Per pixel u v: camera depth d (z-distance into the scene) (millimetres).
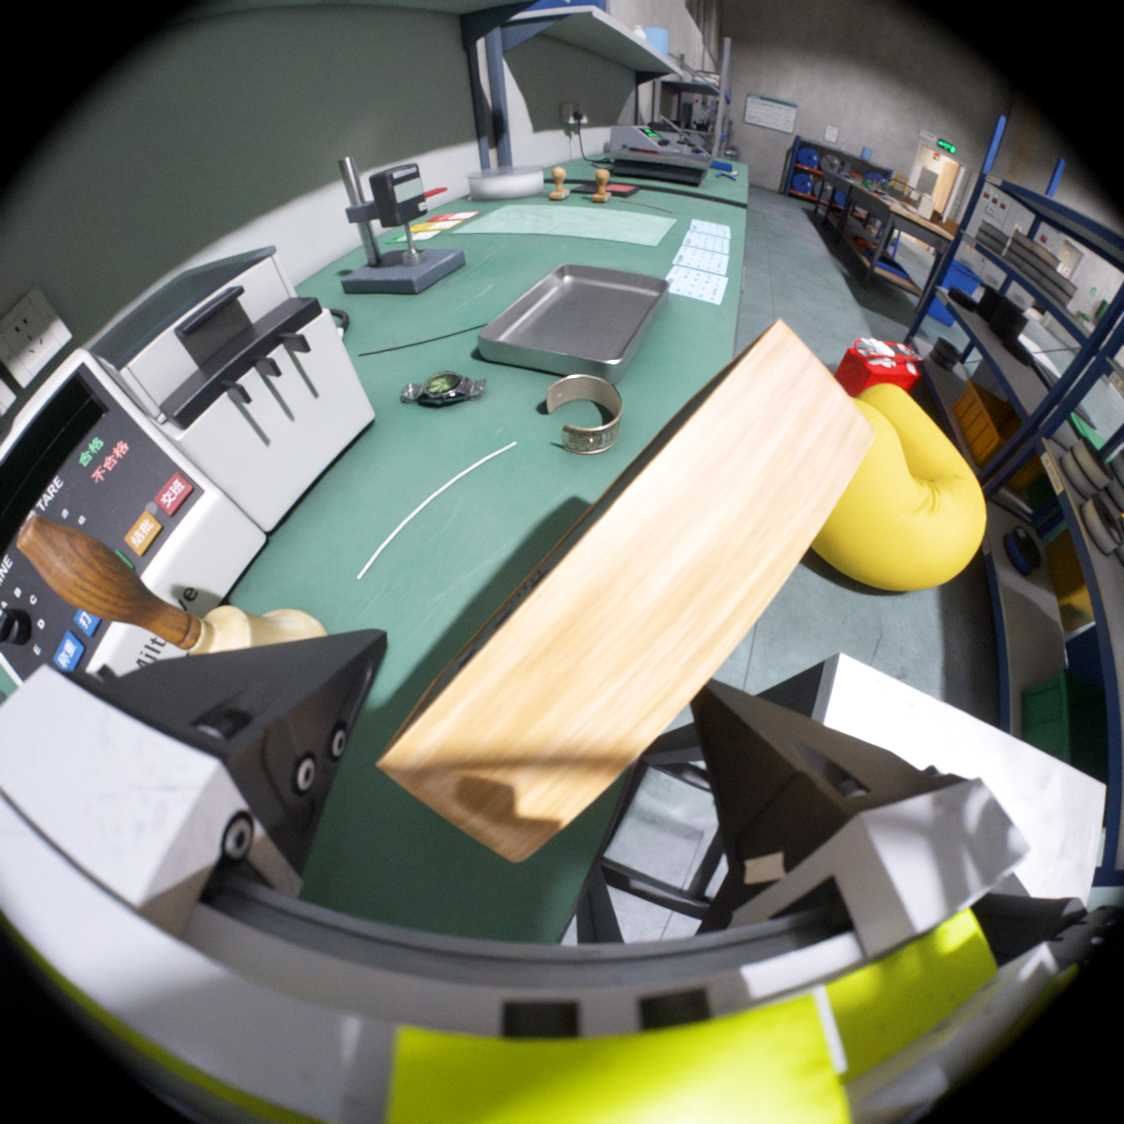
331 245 549
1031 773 129
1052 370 1024
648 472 77
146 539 157
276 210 410
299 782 52
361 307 419
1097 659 584
